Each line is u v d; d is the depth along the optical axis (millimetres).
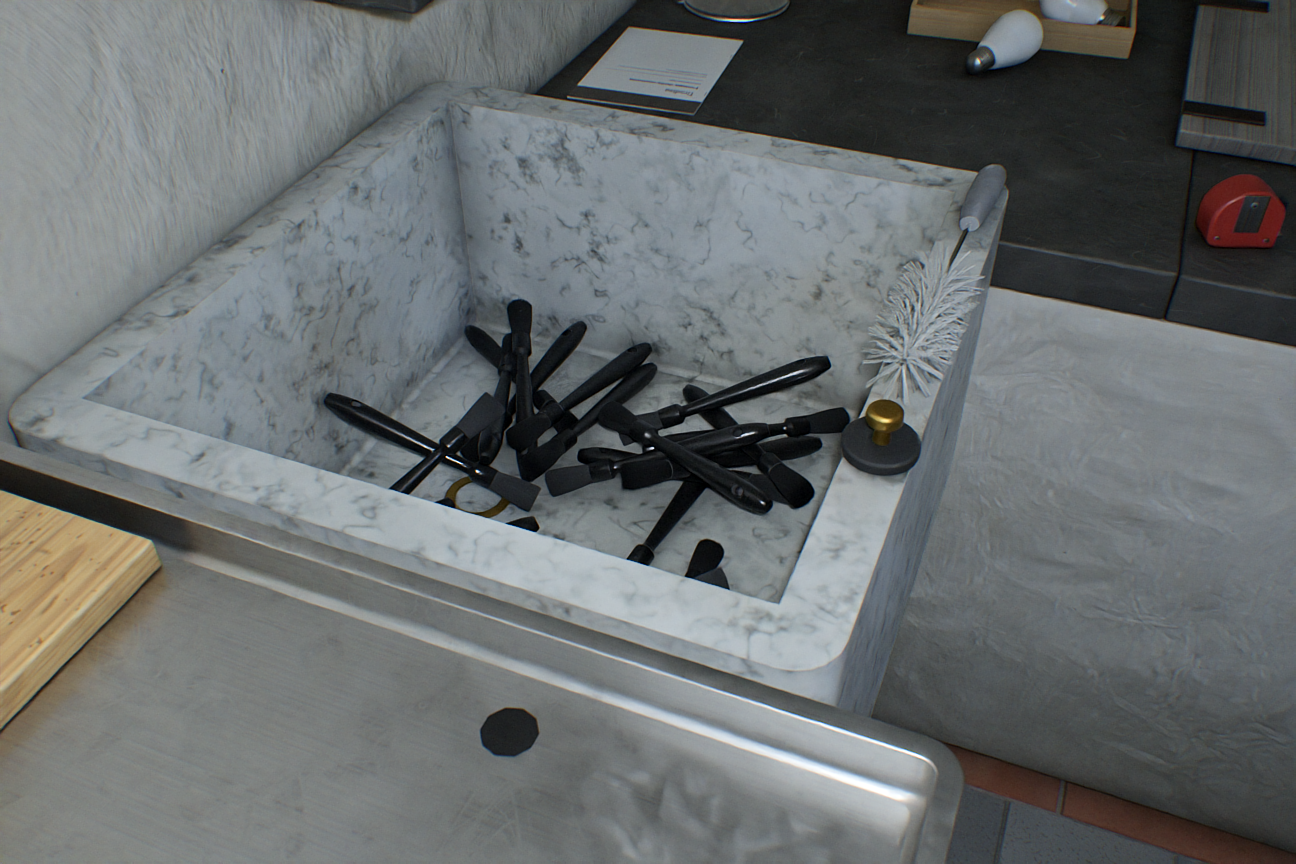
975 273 856
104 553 607
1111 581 1273
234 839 505
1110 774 1460
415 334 1131
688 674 535
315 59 963
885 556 686
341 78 1001
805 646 595
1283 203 1047
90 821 512
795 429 1078
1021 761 1509
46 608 579
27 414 741
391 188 1031
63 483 642
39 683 563
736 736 541
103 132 777
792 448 1048
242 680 569
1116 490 1198
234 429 908
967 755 1534
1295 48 1358
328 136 1003
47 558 605
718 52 1406
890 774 517
